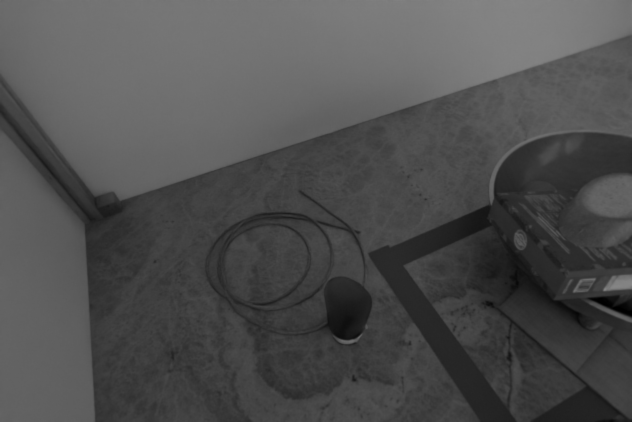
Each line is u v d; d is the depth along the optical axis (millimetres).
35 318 374
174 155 613
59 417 352
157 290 516
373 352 449
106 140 546
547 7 740
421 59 695
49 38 431
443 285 503
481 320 469
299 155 688
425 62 704
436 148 685
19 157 468
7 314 335
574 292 334
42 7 409
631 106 744
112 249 565
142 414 414
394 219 581
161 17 465
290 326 474
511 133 705
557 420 394
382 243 552
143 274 534
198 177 660
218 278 521
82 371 424
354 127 736
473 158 664
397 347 451
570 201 386
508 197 413
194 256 550
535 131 706
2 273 350
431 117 747
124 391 431
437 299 490
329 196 618
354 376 432
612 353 433
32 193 466
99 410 419
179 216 603
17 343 334
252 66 562
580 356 432
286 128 673
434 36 670
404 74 703
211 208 611
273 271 528
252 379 434
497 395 412
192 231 581
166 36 482
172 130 579
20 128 464
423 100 776
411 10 611
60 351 396
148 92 523
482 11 677
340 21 571
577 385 416
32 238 426
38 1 404
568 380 420
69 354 411
